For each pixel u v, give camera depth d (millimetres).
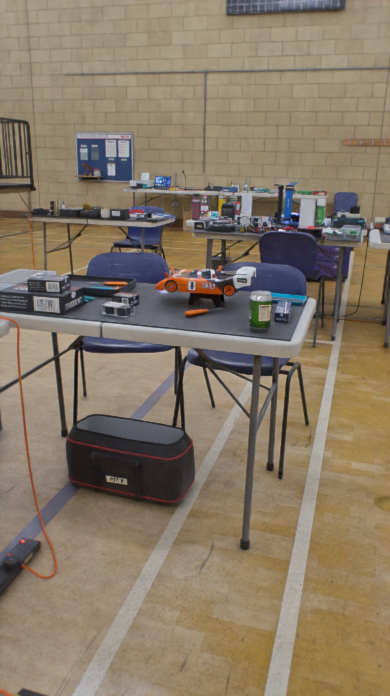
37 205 11730
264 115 9981
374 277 6442
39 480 2208
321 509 2064
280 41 9567
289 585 1686
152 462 2001
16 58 10932
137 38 10197
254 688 1353
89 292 2030
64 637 1485
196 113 10295
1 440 2515
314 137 9859
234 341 1599
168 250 8068
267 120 9992
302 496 2143
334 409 2917
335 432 2665
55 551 1810
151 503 2076
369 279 6320
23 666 1397
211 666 1409
